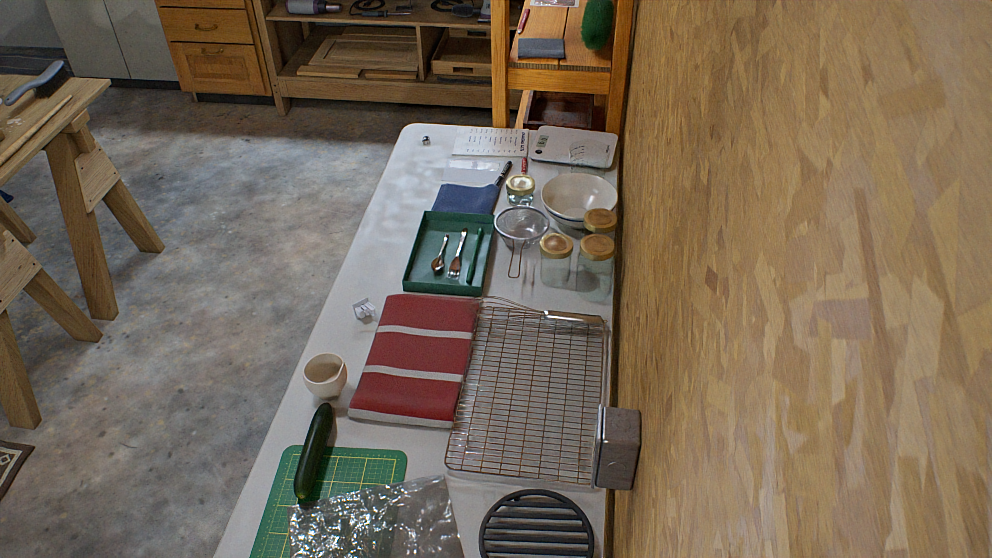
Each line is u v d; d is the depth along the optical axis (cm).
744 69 44.9
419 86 343.5
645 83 134.7
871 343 22.1
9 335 212.1
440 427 133.3
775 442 31.5
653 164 104.0
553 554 114.1
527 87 206.1
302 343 251.5
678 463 58.0
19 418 224.3
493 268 166.1
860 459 22.2
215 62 349.4
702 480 47.4
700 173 59.4
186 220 303.5
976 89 17.0
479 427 134.1
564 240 157.8
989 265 15.9
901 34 21.6
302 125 358.1
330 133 352.1
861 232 23.7
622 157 206.0
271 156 338.2
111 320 260.7
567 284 161.9
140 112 370.8
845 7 26.9
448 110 366.4
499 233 167.3
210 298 268.6
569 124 217.5
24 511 204.8
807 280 29.0
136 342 252.8
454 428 134.0
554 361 145.5
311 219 302.6
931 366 18.2
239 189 319.2
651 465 75.9
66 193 238.5
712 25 59.1
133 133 355.7
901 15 21.7
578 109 239.8
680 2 84.9
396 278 164.1
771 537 30.8
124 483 211.4
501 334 151.1
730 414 40.9
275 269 280.0
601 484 94.1
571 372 143.4
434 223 177.8
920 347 18.9
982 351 15.9
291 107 371.4
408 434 133.1
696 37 68.4
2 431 225.4
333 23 393.6
